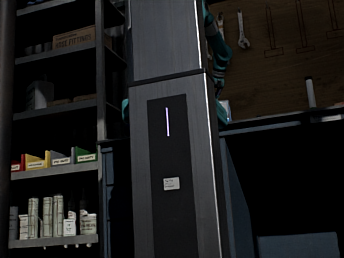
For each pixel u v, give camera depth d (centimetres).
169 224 117.7
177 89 126.5
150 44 134.9
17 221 240.0
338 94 225.9
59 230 225.6
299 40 239.5
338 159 218.9
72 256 263.8
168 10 135.5
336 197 215.1
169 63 131.0
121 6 290.0
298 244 215.9
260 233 223.1
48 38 295.0
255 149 206.5
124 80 281.1
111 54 251.5
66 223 233.7
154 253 117.3
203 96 123.1
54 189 279.8
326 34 235.3
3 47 44.6
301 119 166.0
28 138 296.8
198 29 130.6
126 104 141.1
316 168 221.4
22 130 272.4
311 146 208.2
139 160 125.4
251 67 245.1
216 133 126.3
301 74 234.8
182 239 115.5
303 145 204.5
